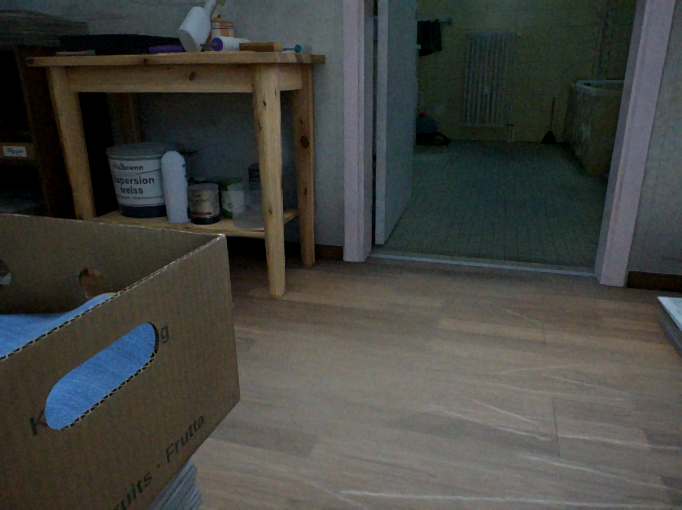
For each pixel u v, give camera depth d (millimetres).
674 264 1731
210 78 1566
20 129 2295
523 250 2159
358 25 1763
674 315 1401
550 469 988
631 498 920
